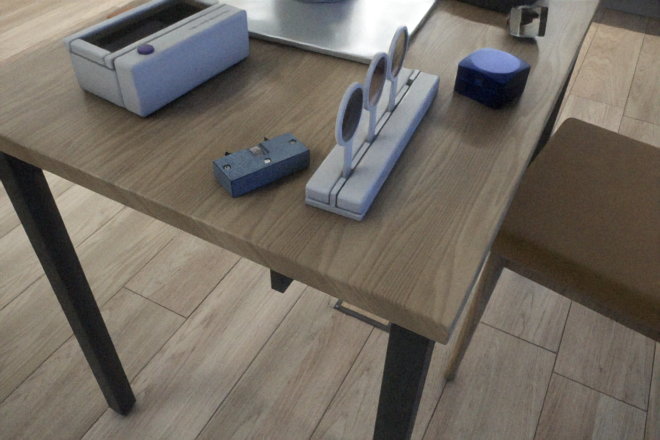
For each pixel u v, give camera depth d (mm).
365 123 617
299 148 585
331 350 1307
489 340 1340
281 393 1224
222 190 567
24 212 791
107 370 1065
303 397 1219
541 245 916
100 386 1119
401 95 662
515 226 946
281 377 1253
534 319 1388
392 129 610
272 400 1212
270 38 798
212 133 638
